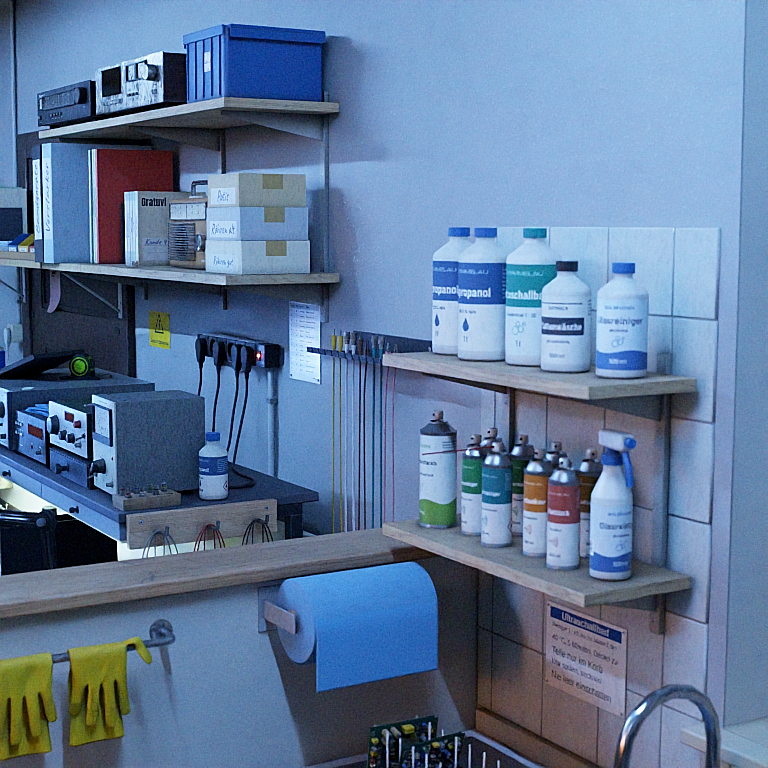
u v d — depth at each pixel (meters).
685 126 2.079
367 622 2.301
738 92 1.983
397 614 2.331
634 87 2.170
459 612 2.602
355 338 2.835
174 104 3.077
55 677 2.202
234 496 2.957
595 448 2.292
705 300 2.054
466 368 2.210
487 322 2.284
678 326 2.107
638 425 2.198
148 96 3.103
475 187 2.554
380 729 2.343
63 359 3.781
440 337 2.404
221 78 2.850
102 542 3.372
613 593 2.016
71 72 4.419
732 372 2.027
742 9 1.966
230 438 3.371
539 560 2.190
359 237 2.925
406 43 2.725
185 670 2.320
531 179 2.409
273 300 3.285
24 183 4.817
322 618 2.260
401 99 2.753
